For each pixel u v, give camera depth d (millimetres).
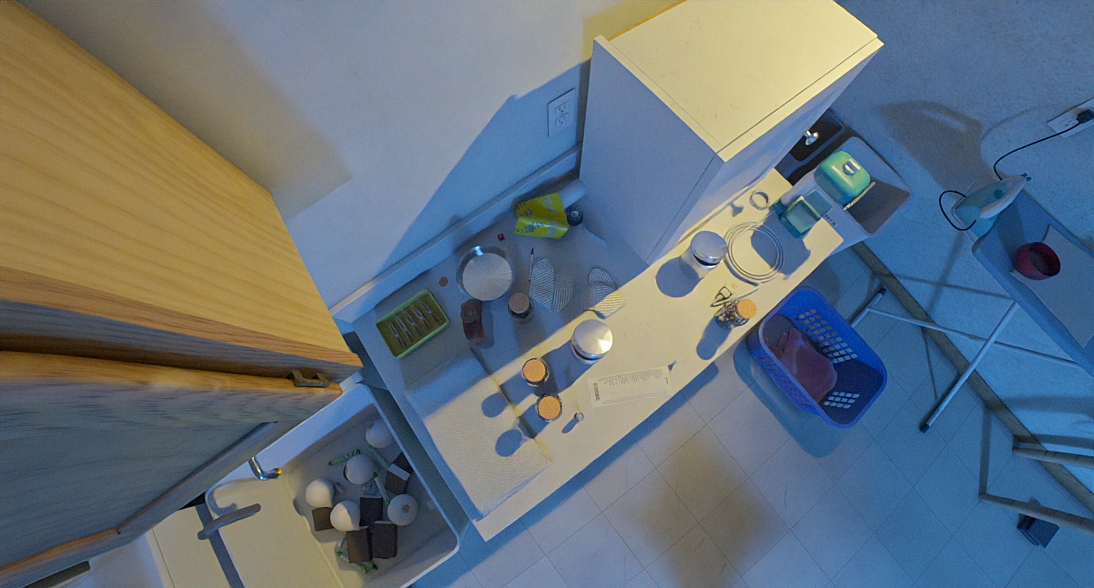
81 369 162
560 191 1044
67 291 154
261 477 795
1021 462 1599
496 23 557
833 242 1033
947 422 1680
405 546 1123
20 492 201
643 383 927
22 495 204
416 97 578
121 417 199
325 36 418
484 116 712
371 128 570
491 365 948
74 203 191
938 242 1541
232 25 344
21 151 176
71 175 199
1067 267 1024
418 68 538
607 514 1619
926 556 1492
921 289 1740
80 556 310
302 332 380
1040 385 1427
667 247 920
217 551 888
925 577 1464
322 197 615
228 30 345
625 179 837
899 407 1716
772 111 574
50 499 225
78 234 183
